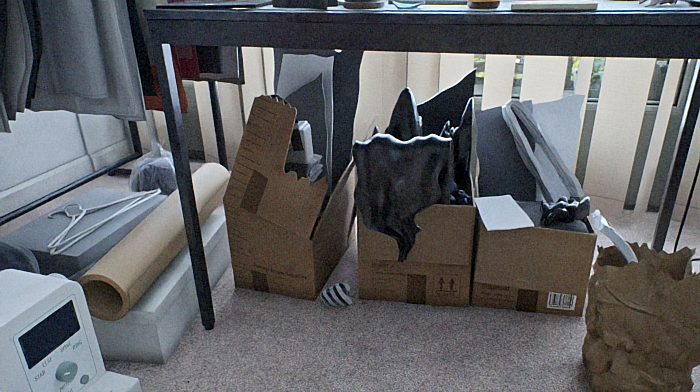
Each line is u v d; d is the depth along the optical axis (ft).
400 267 4.376
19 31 3.030
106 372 3.461
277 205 4.279
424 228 4.158
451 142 3.777
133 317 3.752
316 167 4.561
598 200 5.660
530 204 4.533
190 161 7.817
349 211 5.232
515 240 4.085
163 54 3.331
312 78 4.921
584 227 4.154
